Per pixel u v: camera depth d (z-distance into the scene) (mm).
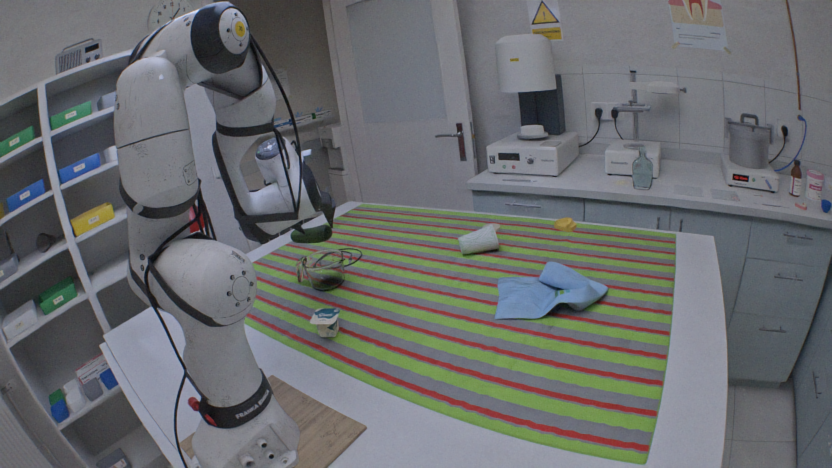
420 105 2191
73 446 917
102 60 992
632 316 799
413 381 738
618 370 659
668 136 1658
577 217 1508
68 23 964
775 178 1088
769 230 1030
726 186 1259
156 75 375
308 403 693
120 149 376
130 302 1457
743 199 1115
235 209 715
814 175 945
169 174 406
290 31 3472
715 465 390
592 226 1276
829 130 1023
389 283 1120
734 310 1209
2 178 827
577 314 851
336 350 859
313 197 768
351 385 746
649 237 1132
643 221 1350
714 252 966
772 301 1083
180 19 411
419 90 2154
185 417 662
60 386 1082
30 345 962
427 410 662
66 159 1124
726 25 1237
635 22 1527
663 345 686
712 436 445
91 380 1114
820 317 931
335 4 2227
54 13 871
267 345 900
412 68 2122
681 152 1634
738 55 1263
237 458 498
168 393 732
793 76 1087
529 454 534
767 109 1262
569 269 947
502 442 568
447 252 1255
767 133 1120
